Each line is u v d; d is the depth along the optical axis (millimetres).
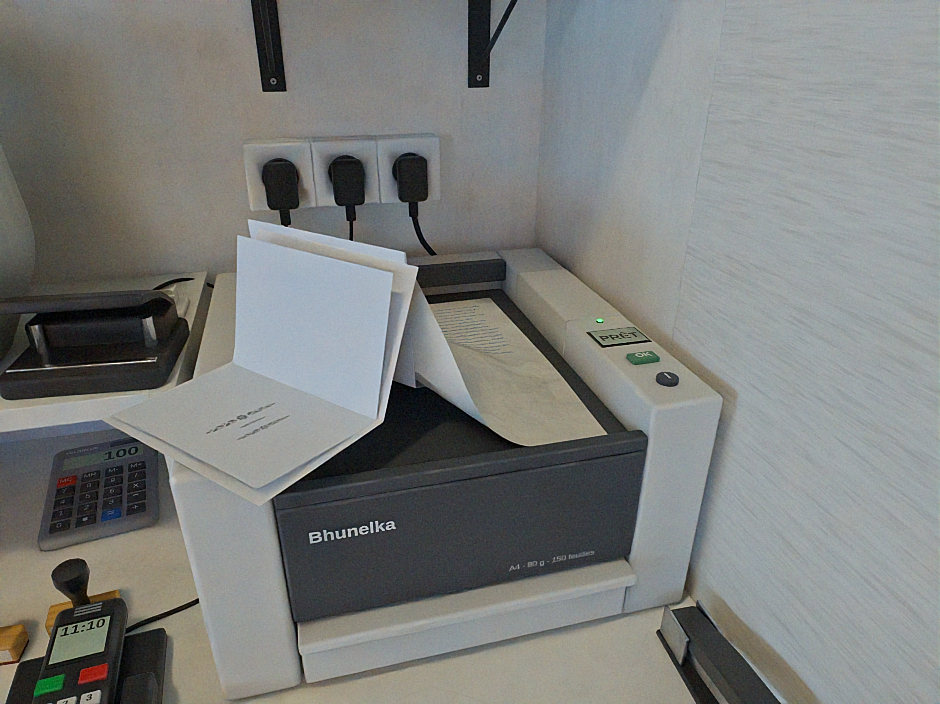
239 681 443
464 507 427
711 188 457
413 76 692
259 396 441
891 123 316
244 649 432
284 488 354
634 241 570
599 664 483
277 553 405
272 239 470
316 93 675
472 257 718
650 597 517
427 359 438
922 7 295
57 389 469
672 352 531
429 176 706
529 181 775
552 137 720
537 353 580
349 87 680
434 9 669
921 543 326
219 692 463
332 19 649
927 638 329
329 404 435
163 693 462
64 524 598
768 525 439
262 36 636
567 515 454
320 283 424
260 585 412
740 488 464
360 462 434
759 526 448
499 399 499
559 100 690
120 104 635
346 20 653
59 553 587
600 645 498
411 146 687
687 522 489
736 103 422
